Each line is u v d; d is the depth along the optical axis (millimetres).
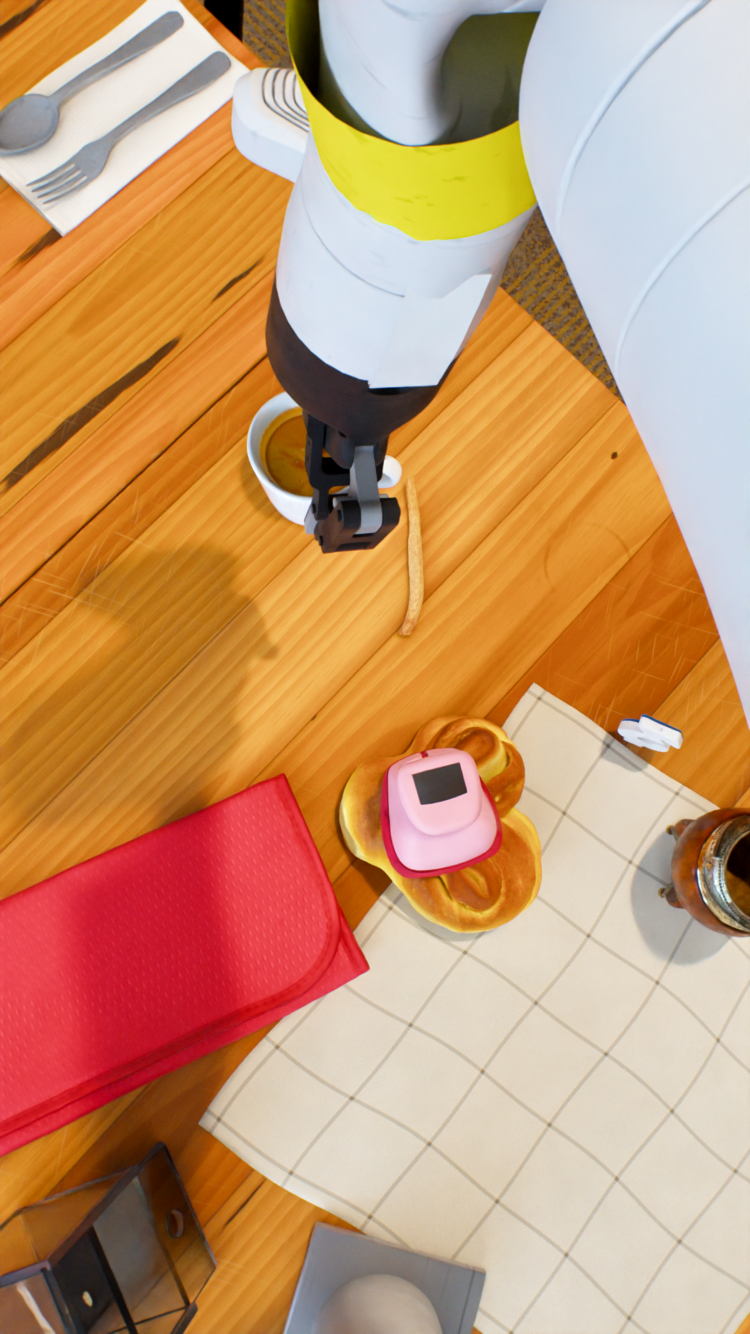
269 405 475
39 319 714
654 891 712
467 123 225
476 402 746
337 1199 657
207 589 702
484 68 229
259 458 473
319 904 652
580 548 740
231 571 706
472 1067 680
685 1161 689
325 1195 657
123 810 675
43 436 703
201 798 682
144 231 732
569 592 735
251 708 695
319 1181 657
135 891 642
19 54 739
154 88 744
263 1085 661
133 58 745
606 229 134
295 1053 667
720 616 131
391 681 709
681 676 736
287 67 1572
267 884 650
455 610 722
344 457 388
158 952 636
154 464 710
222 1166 652
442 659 716
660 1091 693
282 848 656
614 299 137
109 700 684
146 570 699
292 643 704
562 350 760
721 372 119
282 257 311
